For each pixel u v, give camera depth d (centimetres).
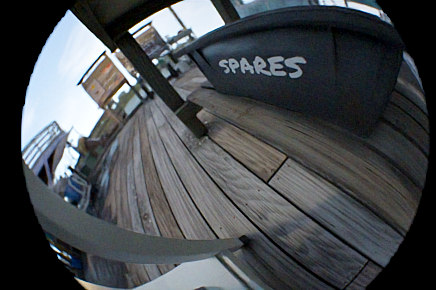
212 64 34.3
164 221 55.6
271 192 44.3
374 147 13.4
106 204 97.7
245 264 30.5
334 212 28.0
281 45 15.8
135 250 8.1
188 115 67.2
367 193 10.7
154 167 88.0
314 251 23.4
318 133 22.1
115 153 176.0
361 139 16.1
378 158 11.7
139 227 59.1
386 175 9.1
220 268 17.7
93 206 120.7
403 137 7.6
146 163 97.4
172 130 107.1
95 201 125.0
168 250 12.1
